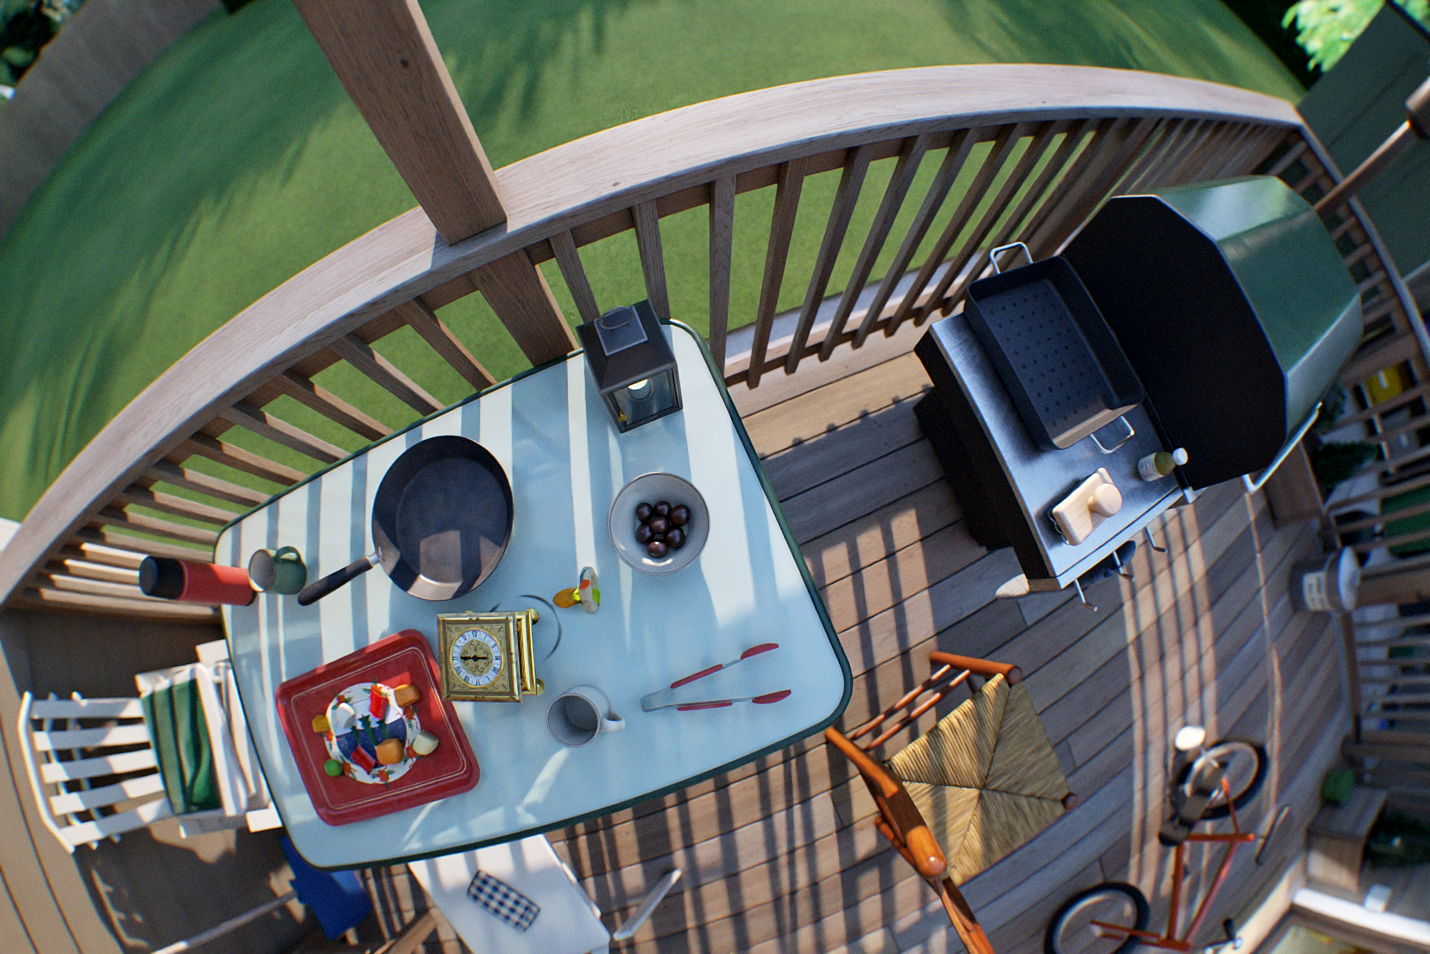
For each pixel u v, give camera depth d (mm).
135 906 467
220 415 598
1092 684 1405
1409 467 1309
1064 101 695
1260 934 957
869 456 1597
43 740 428
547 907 899
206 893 745
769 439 1609
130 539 706
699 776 727
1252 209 508
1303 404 443
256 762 870
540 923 886
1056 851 1257
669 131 635
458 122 430
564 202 602
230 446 700
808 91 662
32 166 2289
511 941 867
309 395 691
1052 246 1421
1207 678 1382
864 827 1314
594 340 687
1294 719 1290
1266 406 462
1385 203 669
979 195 962
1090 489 620
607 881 1267
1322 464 1235
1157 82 764
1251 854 1134
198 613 1208
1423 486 1151
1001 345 718
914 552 1523
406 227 599
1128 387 674
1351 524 1226
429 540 809
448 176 487
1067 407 695
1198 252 493
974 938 662
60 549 537
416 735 728
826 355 1560
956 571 1537
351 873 1200
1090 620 1460
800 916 1238
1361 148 672
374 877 1237
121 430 530
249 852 1019
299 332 562
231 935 723
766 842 1307
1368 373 1007
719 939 1217
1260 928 970
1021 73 709
